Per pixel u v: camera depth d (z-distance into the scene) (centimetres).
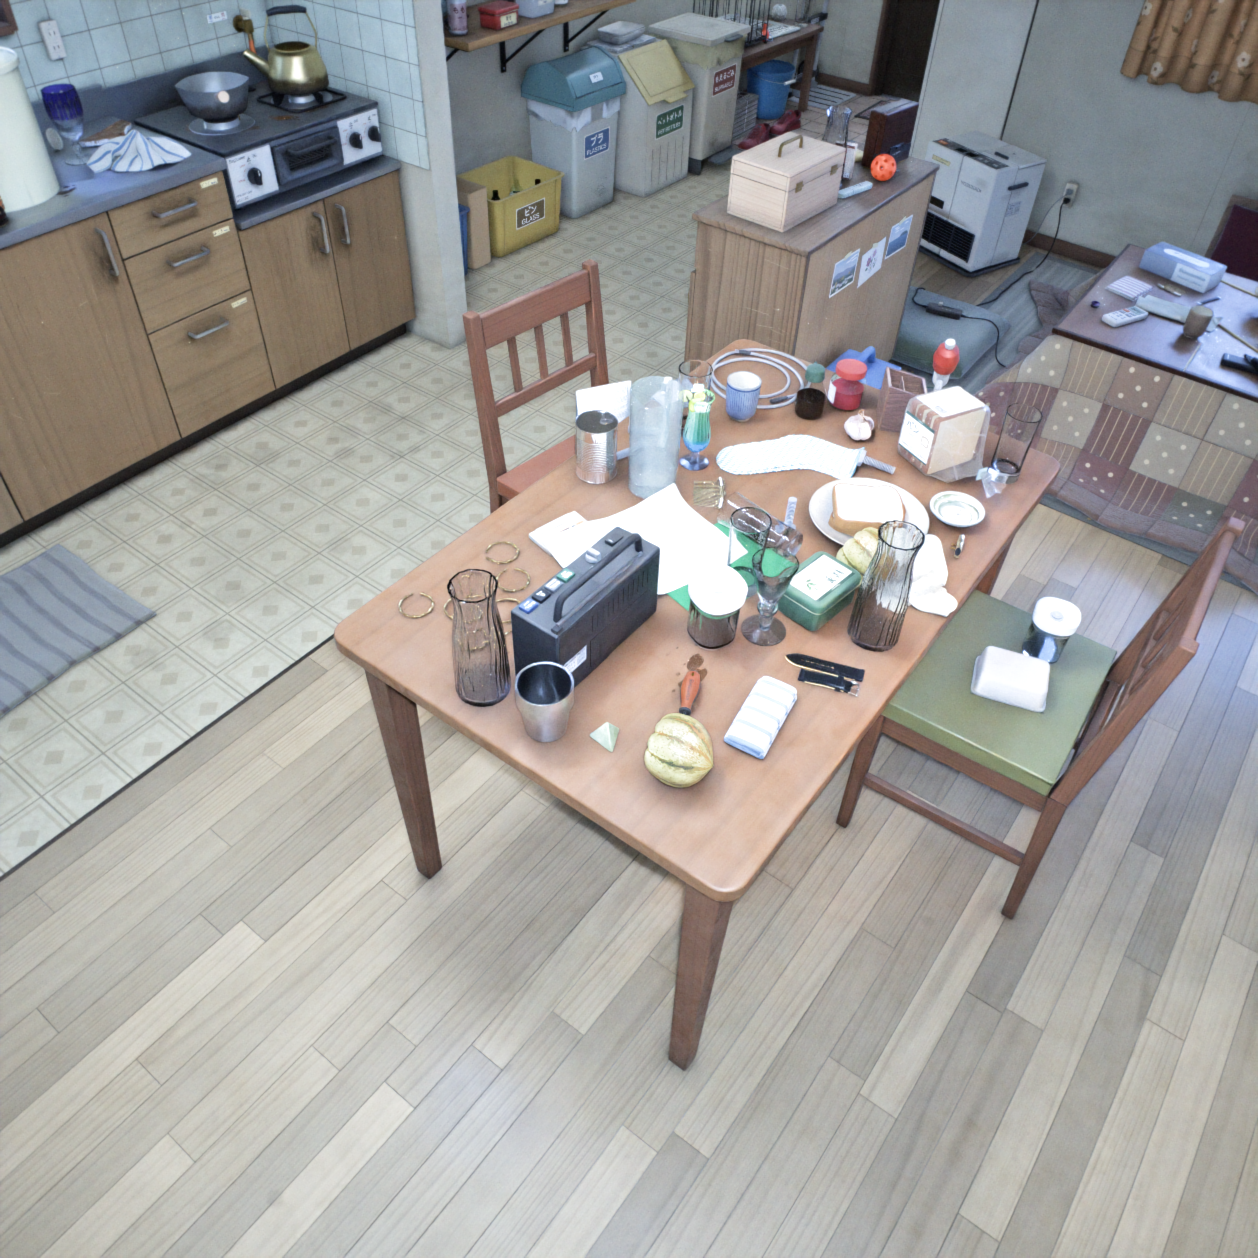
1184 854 211.5
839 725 143.1
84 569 262.5
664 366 346.4
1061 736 177.9
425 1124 168.5
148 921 193.1
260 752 223.2
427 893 199.7
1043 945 195.6
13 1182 159.2
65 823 208.2
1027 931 197.7
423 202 316.3
